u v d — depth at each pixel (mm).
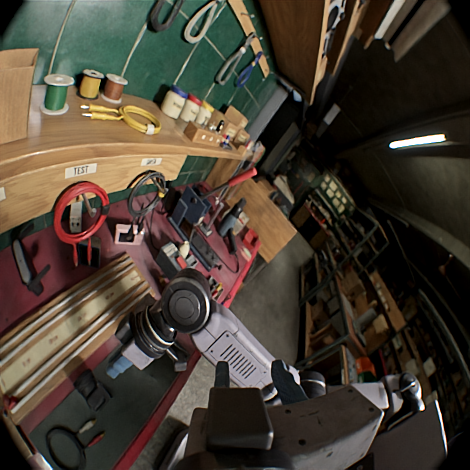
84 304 291
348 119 2854
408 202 2392
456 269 1125
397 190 2668
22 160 65
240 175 584
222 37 417
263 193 1256
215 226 956
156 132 287
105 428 161
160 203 753
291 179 6414
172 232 700
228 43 457
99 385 189
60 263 293
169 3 211
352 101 2189
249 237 1148
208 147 462
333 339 1783
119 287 394
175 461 436
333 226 6199
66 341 207
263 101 1058
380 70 1060
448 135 491
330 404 74
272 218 1279
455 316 1141
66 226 355
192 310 196
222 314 220
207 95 610
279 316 2252
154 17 203
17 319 118
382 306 1585
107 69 231
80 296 292
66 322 229
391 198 3268
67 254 322
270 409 80
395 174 2376
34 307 177
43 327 170
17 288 148
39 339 149
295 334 2218
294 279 3340
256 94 912
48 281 241
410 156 1549
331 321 3361
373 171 3460
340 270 2514
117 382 253
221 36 410
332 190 5879
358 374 1163
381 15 263
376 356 2281
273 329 2001
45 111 101
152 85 378
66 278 290
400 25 212
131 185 278
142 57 285
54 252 288
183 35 319
